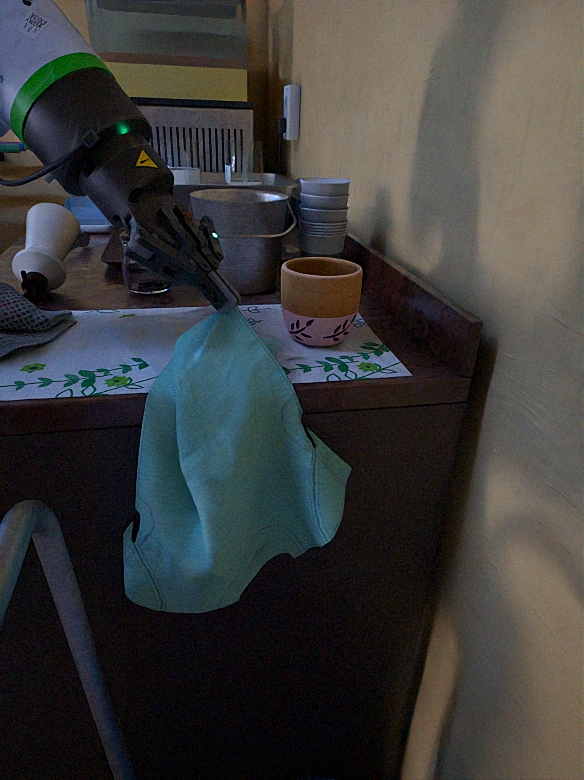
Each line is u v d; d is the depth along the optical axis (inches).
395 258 30.46
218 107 51.93
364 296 30.72
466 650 25.08
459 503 24.83
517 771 21.48
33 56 17.04
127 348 22.73
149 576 21.56
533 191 18.24
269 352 19.88
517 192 19.10
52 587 17.61
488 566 22.67
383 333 25.47
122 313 26.68
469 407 23.38
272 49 62.86
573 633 17.67
